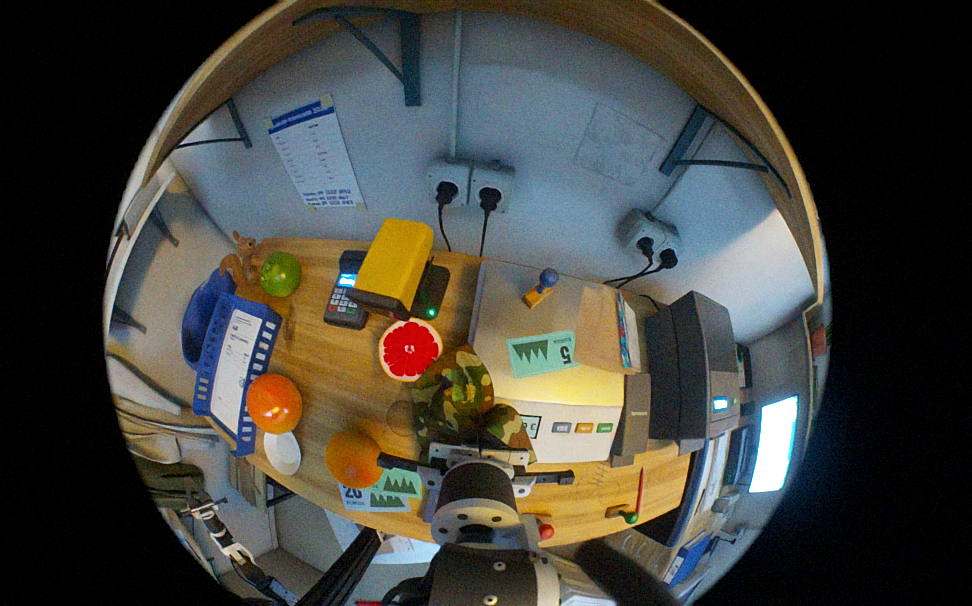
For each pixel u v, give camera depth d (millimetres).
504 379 321
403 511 284
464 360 332
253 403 224
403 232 268
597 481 314
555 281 310
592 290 388
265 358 348
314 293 431
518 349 339
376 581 642
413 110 239
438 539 93
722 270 333
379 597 558
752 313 392
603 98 165
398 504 289
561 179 319
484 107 228
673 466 308
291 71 118
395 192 406
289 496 723
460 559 56
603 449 309
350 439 268
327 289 436
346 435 273
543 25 88
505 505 100
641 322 451
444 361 341
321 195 409
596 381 325
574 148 258
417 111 241
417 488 304
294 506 808
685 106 100
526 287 382
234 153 231
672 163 195
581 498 301
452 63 154
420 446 336
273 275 348
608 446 309
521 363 331
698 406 227
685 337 301
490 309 363
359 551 345
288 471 266
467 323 426
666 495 277
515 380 321
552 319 362
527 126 245
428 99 221
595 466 327
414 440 340
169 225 212
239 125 166
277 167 314
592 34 72
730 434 447
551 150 274
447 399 282
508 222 444
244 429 287
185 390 356
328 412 342
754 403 407
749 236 196
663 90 102
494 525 93
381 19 79
